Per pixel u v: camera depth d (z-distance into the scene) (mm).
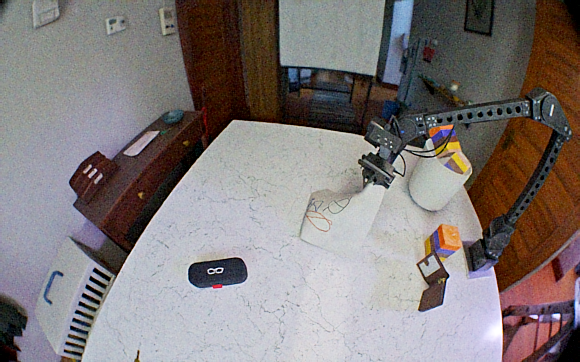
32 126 255
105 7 390
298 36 1555
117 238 541
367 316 353
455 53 1233
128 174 643
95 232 648
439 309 318
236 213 595
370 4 1160
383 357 265
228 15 1583
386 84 4050
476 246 382
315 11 1341
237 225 562
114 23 485
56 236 397
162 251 479
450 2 984
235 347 308
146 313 332
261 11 1674
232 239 526
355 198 465
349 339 316
